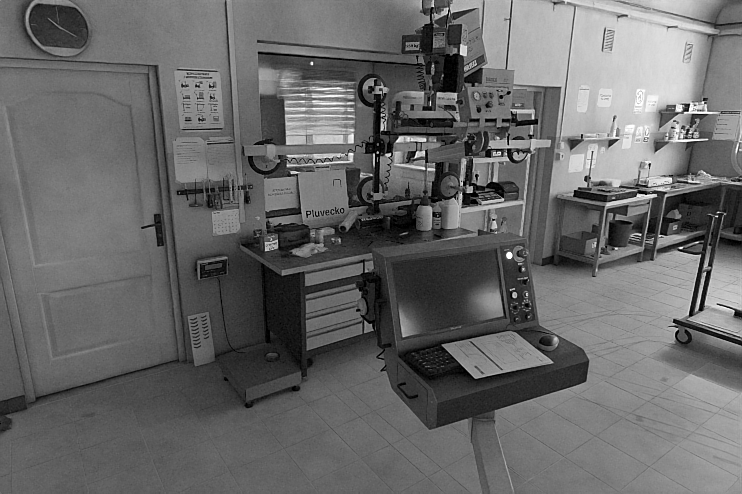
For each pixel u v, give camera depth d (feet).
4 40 8.430
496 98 9.272
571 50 17.250
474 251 6.002
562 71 17.297
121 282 10.749
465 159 13.592
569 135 18.411
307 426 9.510
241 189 11.442
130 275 10.797
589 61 18.062
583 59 17.828
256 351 11.421
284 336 11.623
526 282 6.168
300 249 11.000
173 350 11.763
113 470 8.309
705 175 21.867
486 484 4.705
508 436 9.293
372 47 12.643
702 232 22.470
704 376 11.473
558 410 10.113
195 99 10.444
